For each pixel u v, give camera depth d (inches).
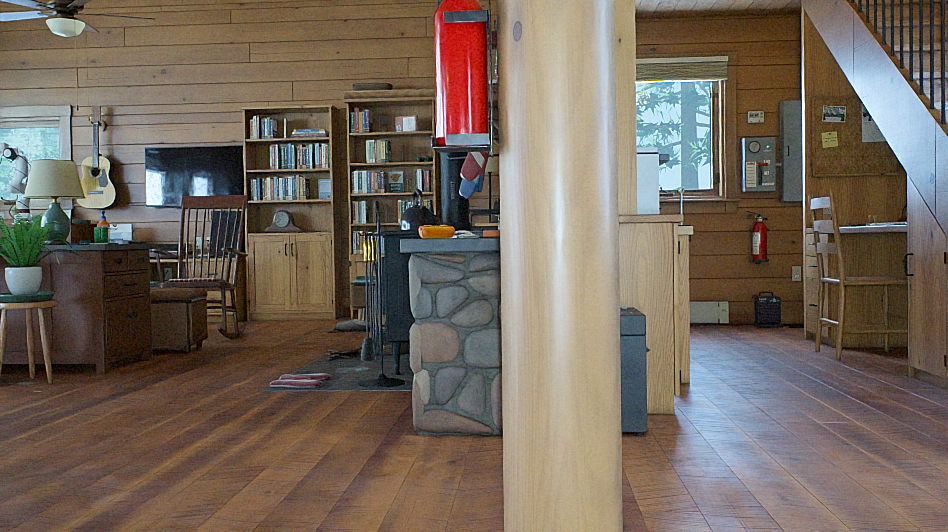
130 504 94.76
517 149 66.14
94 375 189.05
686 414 137.50
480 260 124.32
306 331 274.39
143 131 328.57
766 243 268.74
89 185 323.95
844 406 141.73
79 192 209.88
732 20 271.25
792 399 148.48
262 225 325.20
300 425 134.05
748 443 117.74
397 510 91.07
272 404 151.83
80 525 87.93
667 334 137.75
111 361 211.38
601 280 65.94
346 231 324.58
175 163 324.65
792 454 111.48
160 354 223.22
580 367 65.25
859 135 229.07
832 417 133.45
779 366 185.71
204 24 326.20
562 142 64.55
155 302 223.02
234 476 105.41
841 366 184.30
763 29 270.72
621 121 137.35
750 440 119.44
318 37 323.36
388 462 110.84
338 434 127.39
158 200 325.44
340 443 121.72
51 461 114.22
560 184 64.61
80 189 210.74
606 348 66.30
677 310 137.63
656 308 137.76
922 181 161.34
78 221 322.63
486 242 123.45
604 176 66.02
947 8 200.72
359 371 187.14
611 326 66.79
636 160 137.36
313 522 87.67
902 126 169.66
